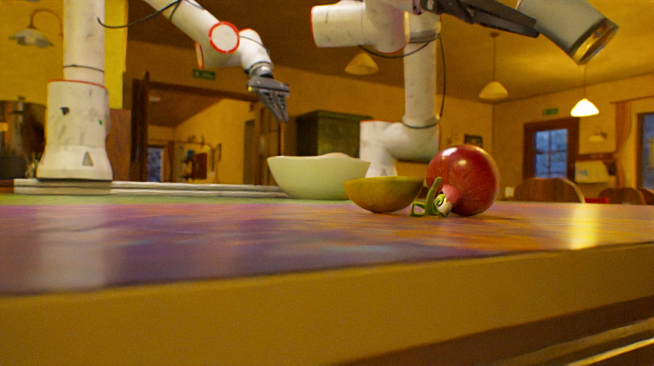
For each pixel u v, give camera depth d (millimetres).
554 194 1715
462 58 5940
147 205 479
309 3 4307
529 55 5750
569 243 185
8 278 92
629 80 6659
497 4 642
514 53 5682
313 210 446
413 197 405
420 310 130
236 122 8201
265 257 128
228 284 100
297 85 6627
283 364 107
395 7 771
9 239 157
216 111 9384
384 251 147
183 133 12196
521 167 8236
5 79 3036
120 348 88
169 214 325
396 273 125
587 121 7192
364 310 119
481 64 6194
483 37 5130
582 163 6985
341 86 7020
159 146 13276
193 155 10564
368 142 1413
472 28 4860
